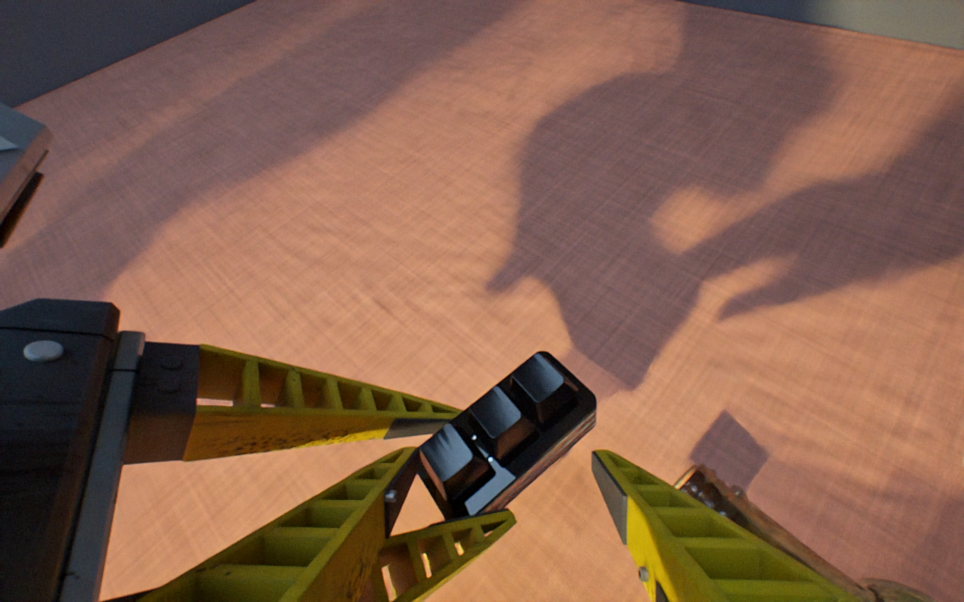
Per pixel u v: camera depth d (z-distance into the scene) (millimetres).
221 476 221
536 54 448
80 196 396
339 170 369
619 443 206
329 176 365
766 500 184
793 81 362
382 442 221
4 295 327
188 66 546
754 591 56
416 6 569
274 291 294
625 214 295
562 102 388
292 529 72
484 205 319
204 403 248
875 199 275
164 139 440
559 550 183
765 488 187
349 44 523
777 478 189
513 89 412
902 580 163
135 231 354
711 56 402
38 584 61
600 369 230
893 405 200
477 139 370
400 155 371
